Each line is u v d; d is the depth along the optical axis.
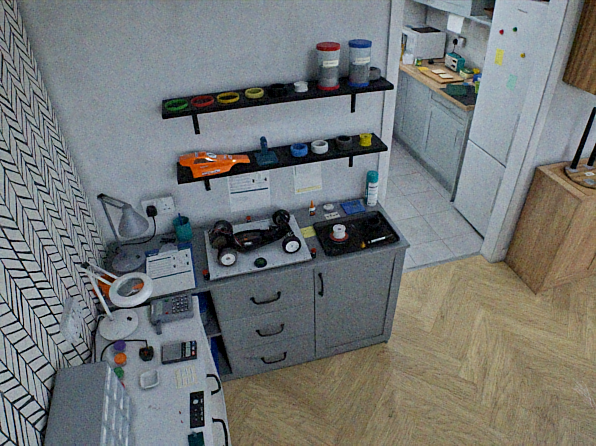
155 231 2.033
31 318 1.097
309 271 1.860
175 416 1.269
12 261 1.054
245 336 2.016
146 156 1.789
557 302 2.627
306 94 1.647
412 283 2.832
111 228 1.771
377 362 2.336
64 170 1.587
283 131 1.899
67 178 1.607
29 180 1.250
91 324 1.569
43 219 1.309
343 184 2.174
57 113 1.572
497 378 2.207
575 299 2.638
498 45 2.560
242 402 2.158
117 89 1.587
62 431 0.987
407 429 2.005
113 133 1.687
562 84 2.165
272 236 1.875
